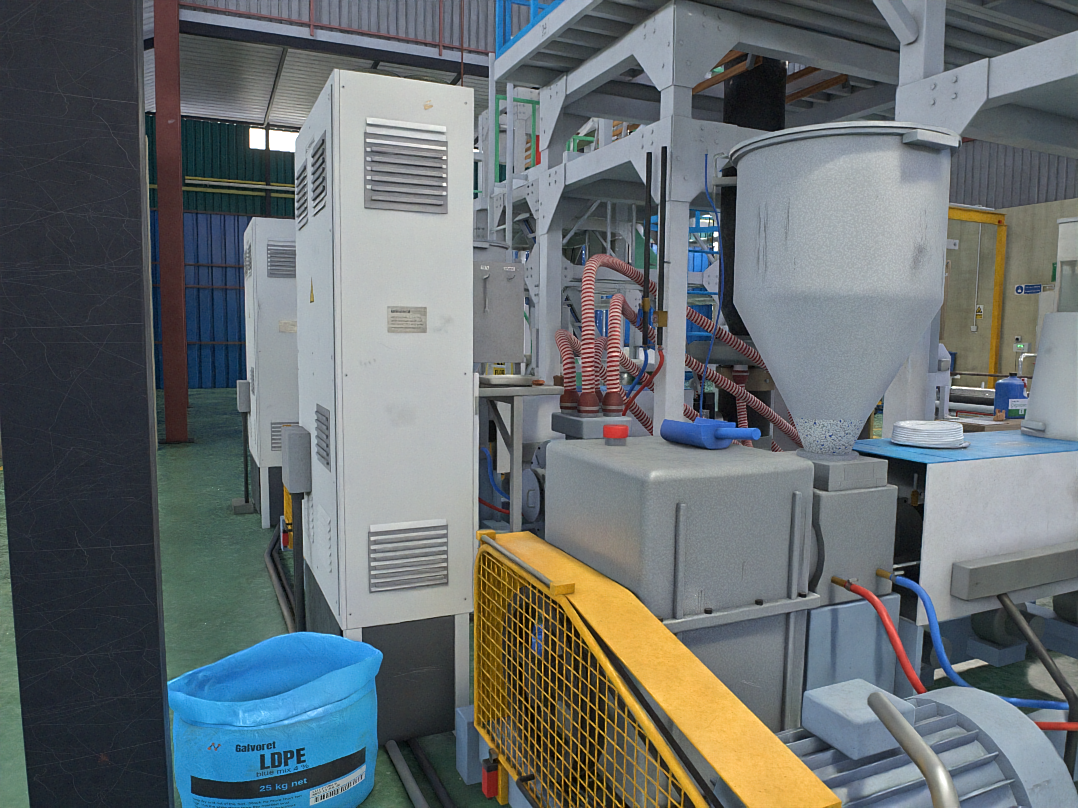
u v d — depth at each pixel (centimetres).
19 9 106.6
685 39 330.9
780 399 656.3
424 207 192.9
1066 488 196.0
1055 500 194.5
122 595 119.8
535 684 146.2
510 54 417.0
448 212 196.0
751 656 150.7
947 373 475.7
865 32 374.4
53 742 117.6
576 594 136.5
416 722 206.2
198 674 176.2
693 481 140.8
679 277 342.3
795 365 171.2
